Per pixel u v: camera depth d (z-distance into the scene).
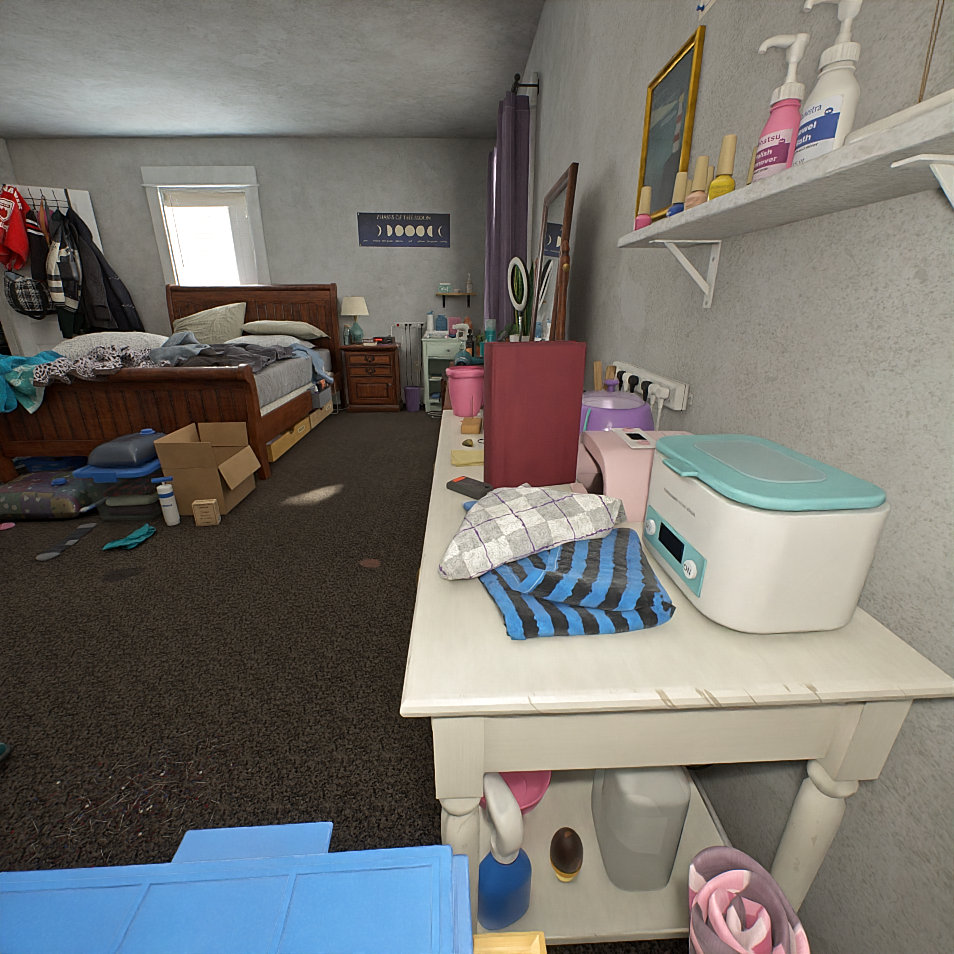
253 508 2.439
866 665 0.364
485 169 4.264
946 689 0.347
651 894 0.593
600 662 0.369
